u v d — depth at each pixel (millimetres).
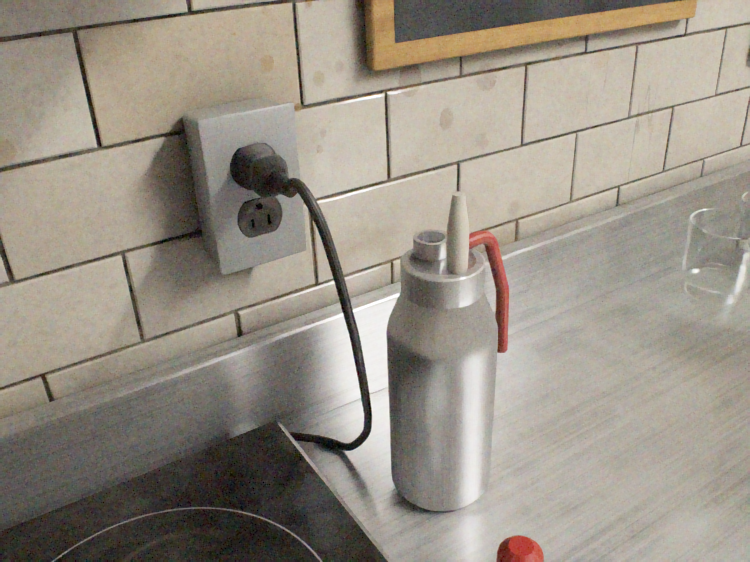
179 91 494
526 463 595
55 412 517
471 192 683
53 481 534
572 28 647
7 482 514
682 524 531
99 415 534
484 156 677
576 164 750
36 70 440
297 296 621
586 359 721
